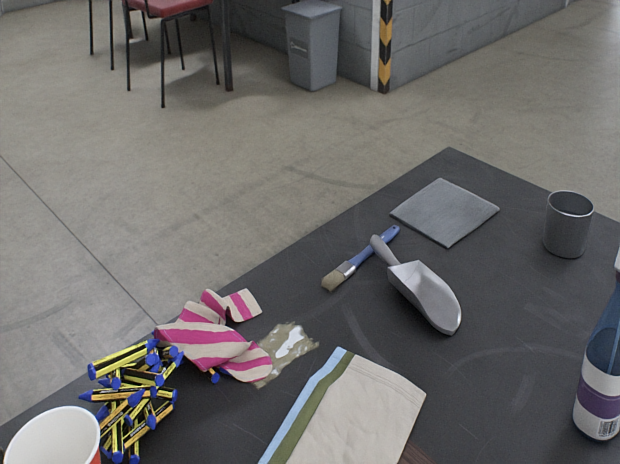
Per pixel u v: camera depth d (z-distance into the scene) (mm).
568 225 1065
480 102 3791
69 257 2528
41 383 1986
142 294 2339
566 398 839
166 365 815
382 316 972
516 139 3384
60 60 4408
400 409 811
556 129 3483
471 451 772
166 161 3189
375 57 3868
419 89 3960
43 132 3466
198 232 2670
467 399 838
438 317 964
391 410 805
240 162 3178
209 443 782
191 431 797
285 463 744
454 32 4290
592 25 5048
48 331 2179
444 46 4247
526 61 4371
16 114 3663
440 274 1056
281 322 961
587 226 1071
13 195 2921
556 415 816
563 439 786
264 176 3061
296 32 3863
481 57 4440
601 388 748
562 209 1135
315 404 815
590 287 1028
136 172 3096
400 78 3979
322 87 3981
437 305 983
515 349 913
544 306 990
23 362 2060
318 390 830
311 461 740
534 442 782
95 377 768
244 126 3524
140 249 2571
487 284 1035
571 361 894
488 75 4155
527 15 4998
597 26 5026
